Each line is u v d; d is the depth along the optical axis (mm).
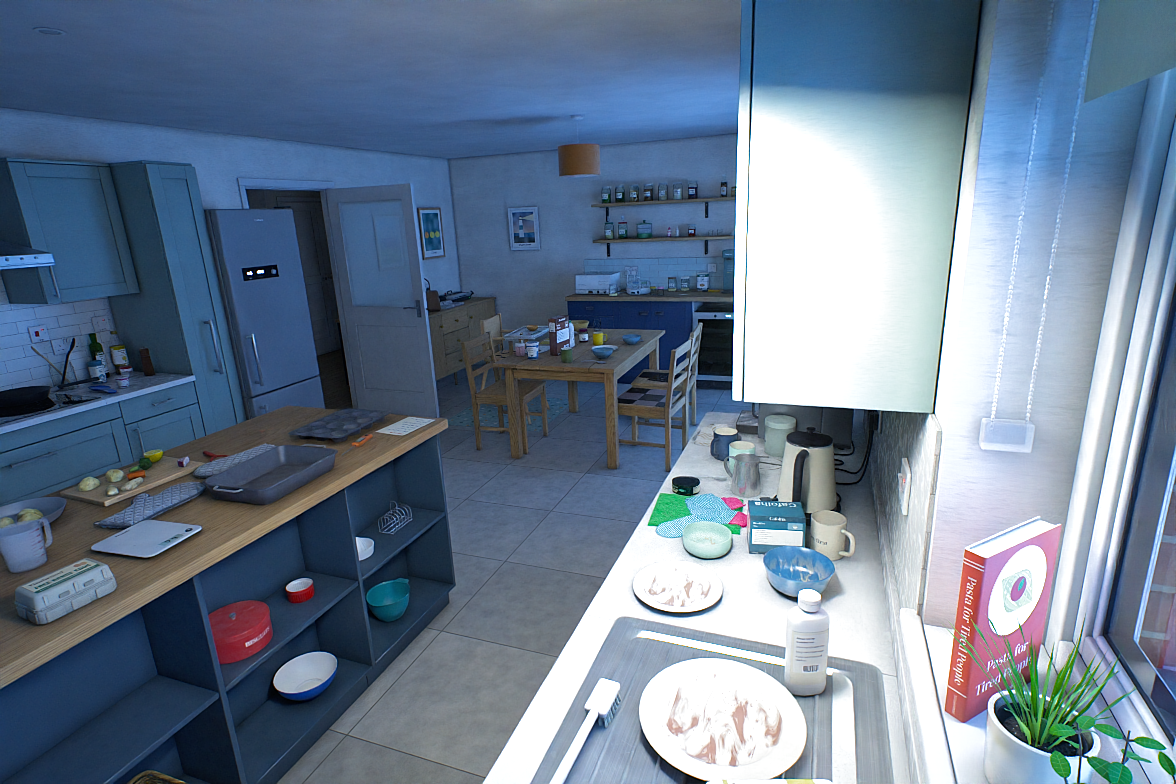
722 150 6137
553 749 1017
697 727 1048
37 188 3266
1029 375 874
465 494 4145
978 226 848
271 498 1963
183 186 3693
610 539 3489
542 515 3805
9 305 3440
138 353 3923
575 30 2392
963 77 896
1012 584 803
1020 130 805
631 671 1191
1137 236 755
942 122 918
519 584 3105
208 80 2937
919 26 898
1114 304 795
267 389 4215
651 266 6685
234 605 2047
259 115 3902
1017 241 821
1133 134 768
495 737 2203
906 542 1198
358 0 1968
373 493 2740
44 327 3588
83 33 2188
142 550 1691
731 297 5892
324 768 2115
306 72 2859
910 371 1022
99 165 3523
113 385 3628
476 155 6976
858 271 1010
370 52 2570
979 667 811
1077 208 806
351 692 2377
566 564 3261
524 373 4493
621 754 1011
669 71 3182
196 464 2292
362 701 2399
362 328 5782
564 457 4694
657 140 6328
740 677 1137
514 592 3041
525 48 2614
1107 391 807
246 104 3539
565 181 6779
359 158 5868
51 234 3333
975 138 856
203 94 3234
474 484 4294
